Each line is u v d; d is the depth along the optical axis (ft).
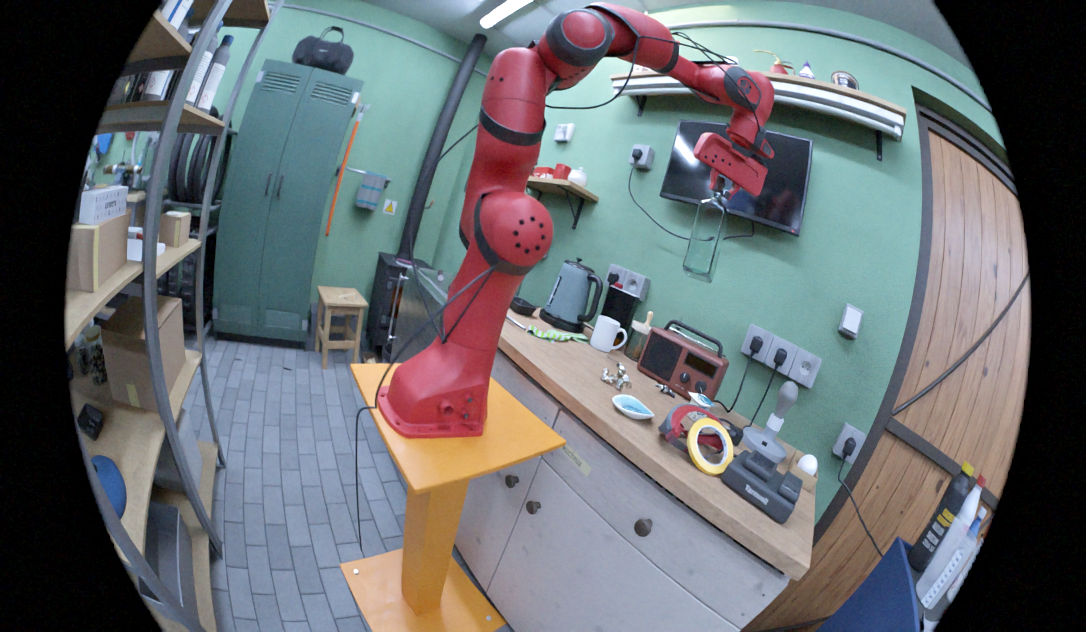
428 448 1.499
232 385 3.707
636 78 3.682
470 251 1.552
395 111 6.766
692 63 1.813
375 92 6.189
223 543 1.486
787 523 1.194
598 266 4.556
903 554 0.606
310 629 1.432
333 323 6.991
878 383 1.750
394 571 2.704
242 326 4.706
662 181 3.856
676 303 3.623
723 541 1.260
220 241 3.851
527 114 1.433
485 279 1.470
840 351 2.134
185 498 1.272
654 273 3.879
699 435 2.011
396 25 5.593
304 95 4.084
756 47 2.666
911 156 1.294
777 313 2.706
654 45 1.412
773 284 2.757
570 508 2.067
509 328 3.071
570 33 1.170
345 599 2.035
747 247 2.996
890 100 1.336
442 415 1.674
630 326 4.077
